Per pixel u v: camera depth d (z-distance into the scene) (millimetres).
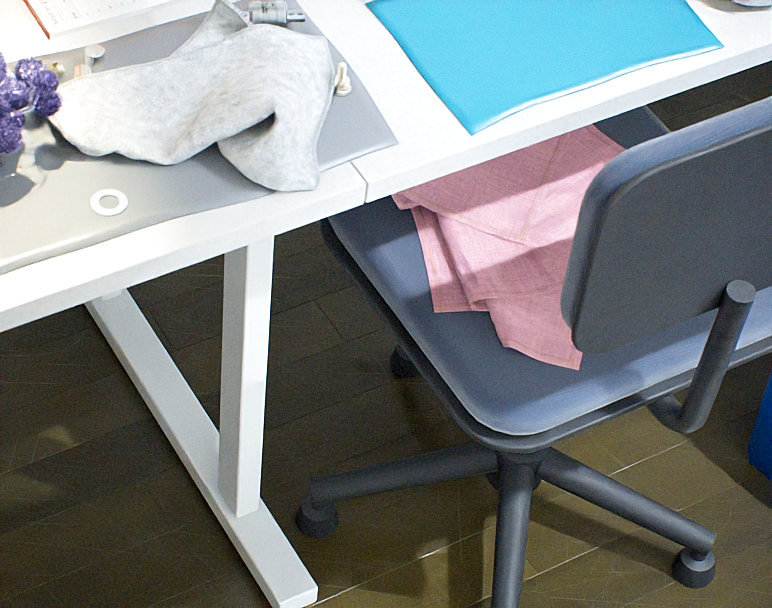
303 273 2569
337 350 2485
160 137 1643
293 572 2209
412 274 1949
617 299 1680
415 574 2265
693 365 1931
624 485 2263
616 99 1740
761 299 1963
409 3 1799
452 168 1686
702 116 2838
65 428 2368
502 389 1858
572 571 2285
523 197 2030
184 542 2270
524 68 1750
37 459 2333
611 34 1792
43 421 2372
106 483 2318
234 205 1610
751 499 2376
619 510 2250
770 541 2336
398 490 2344
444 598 2246
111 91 1671
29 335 2462
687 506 2362
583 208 1610
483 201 2010
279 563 2215
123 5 1759
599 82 1746
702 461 2410
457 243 1963
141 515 2291
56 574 2227
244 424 2122
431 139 1681
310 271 2573
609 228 1592
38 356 2440
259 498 2274
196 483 2312
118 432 2370
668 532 2243
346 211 2004
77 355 2446
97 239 1570
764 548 2329
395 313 1957
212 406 2408
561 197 2037
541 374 1874
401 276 1947
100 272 1548
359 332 2508
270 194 1622
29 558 2239
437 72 1738
